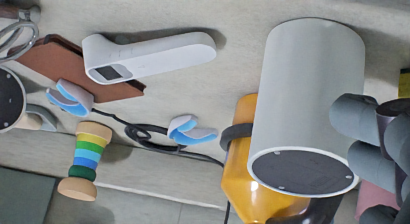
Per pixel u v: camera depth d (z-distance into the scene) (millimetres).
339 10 491
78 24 612
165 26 577
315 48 490
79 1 566
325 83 473
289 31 510
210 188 958
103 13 578
